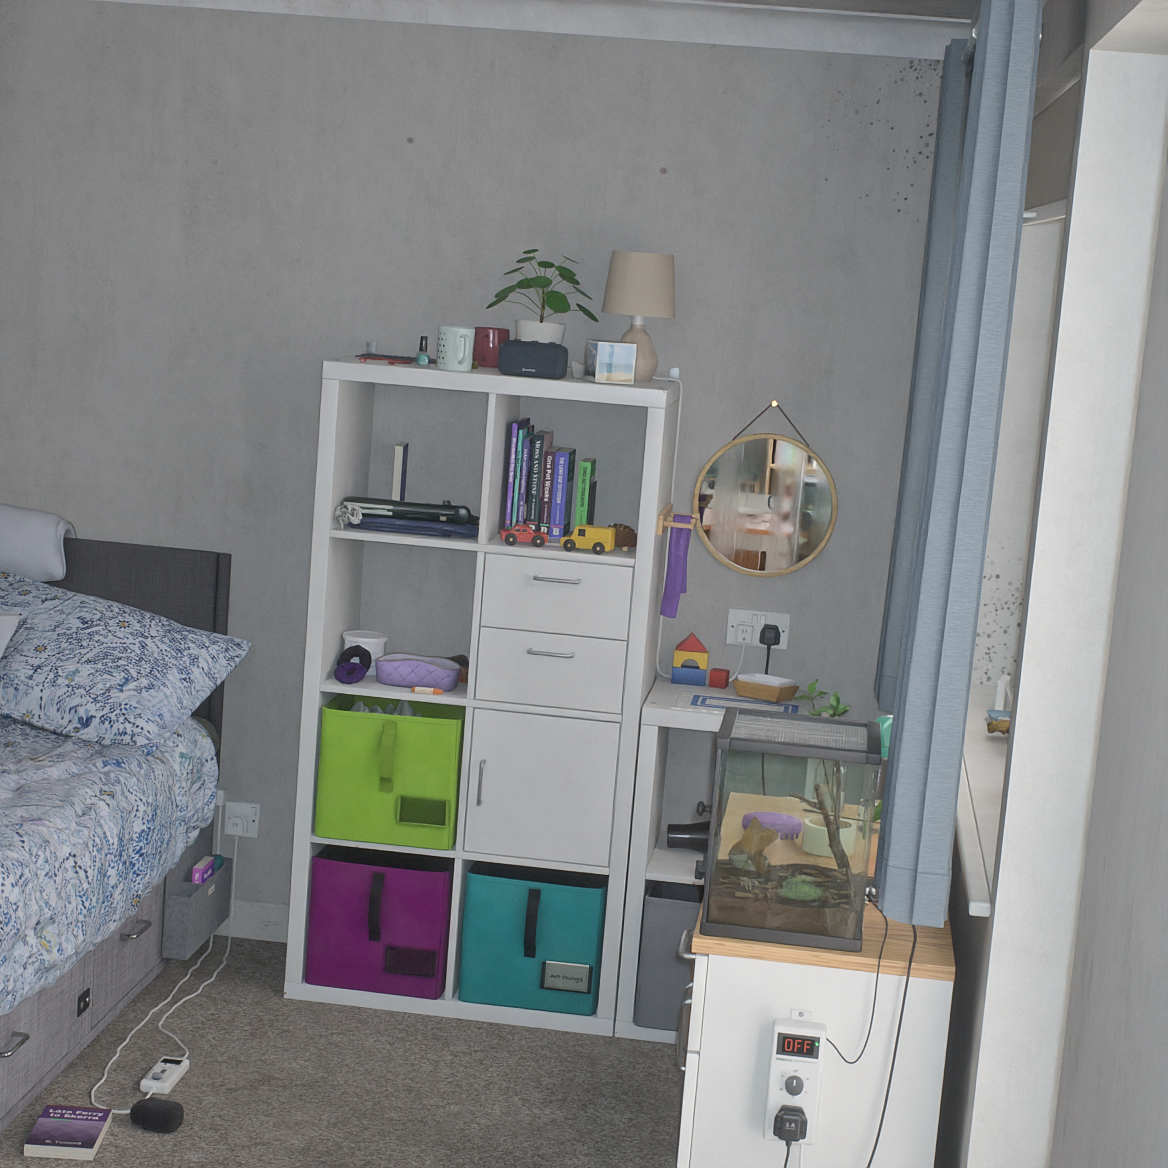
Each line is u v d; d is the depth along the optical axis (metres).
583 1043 5.159
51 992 4.491
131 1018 5.089
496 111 5.362
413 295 5.447
